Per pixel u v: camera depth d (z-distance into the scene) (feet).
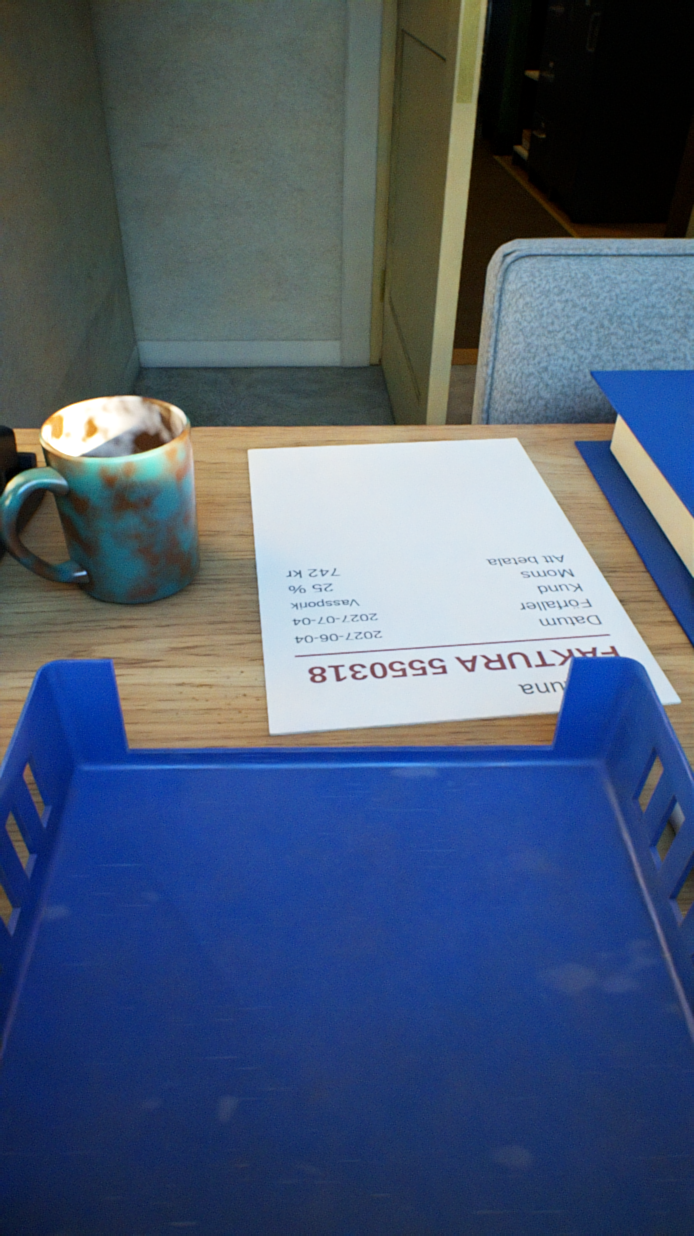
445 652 1.505
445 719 1.374
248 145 7.447
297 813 1.211
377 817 1.207
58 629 1.547
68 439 1.574
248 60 7.058
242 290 8.216
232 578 1.680
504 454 2.101
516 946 1.054
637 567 1.732
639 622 1.590
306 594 1.634
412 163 6.353
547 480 2.012
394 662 1.482
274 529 1.814
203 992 1.002
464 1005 0.994
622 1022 0.981
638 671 1.171
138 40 6.933
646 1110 0.907
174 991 1.002
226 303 8.286
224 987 1.007
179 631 1.548
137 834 1.178
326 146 7.483
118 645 1.515
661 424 1.809
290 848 1.164
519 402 2.305
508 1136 0.885
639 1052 0.955
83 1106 0.901
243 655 1.498
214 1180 0.849
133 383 8.183
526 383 2.274
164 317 8.338
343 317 8.372
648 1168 0.864
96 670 1.167
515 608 1.609
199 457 2.075
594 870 1.143
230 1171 0.856
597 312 2.184
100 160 7.059
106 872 1.129
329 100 7.267
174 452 1.462
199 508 1.887
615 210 13.364
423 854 1.159
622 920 1.085
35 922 1.066
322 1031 0.968
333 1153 0.870
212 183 7.619
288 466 2.035
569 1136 0.886
